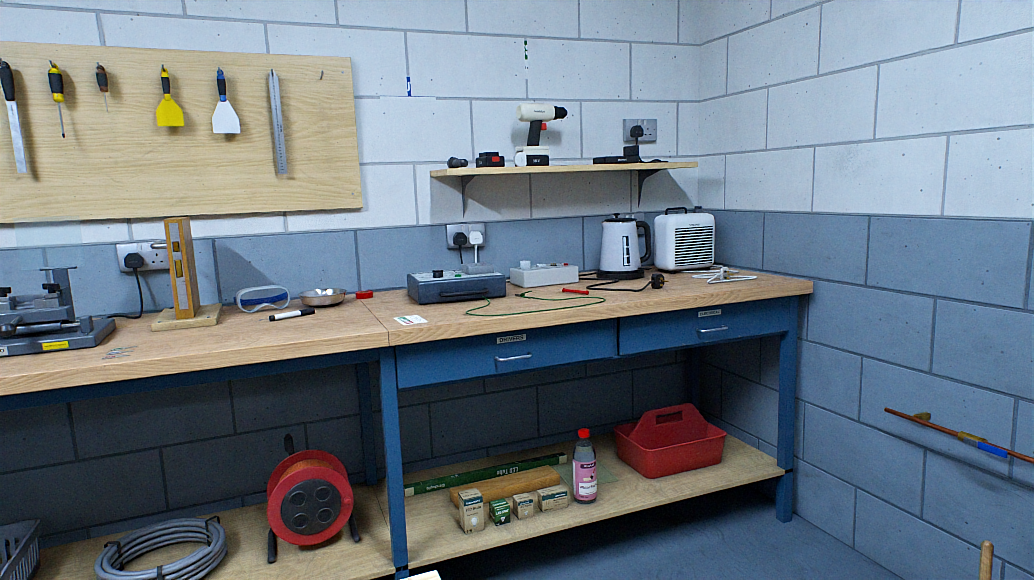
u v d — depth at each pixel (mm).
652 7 2554
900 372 1946
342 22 2140
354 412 2338
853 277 2066
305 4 2091
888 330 1969
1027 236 1594
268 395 2219
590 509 2083
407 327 1686
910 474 1950
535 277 2253
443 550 1882
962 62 1699
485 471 2312
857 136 2006
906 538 1986
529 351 1866
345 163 2180
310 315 1898
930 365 1860
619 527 2357
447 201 2356
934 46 1762
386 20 2190
